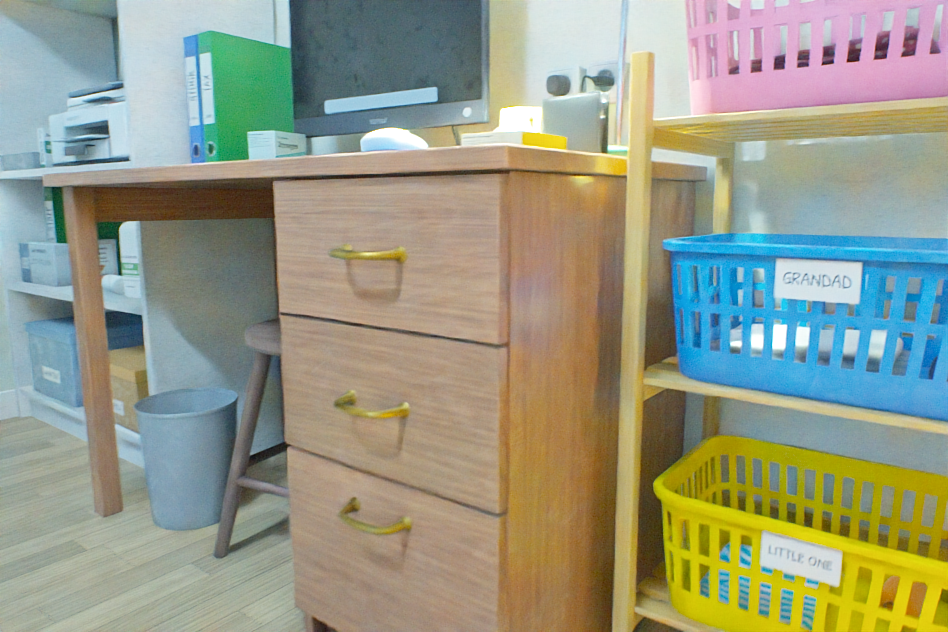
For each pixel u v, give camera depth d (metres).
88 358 1.450
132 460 1.827
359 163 0.836
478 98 1.272
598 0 1.270
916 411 0.753
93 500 1.527
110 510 1.518
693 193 1.170
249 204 1.740
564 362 0.872
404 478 0.878
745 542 1.152
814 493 1.152
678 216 1.127
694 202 1.178
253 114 1.628
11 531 1.447
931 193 0.998
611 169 0.891
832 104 0.767
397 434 0.875
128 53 1.525
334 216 0.893
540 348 0.823
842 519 1.130
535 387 0.822
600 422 0.971
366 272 0.871
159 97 1.590
